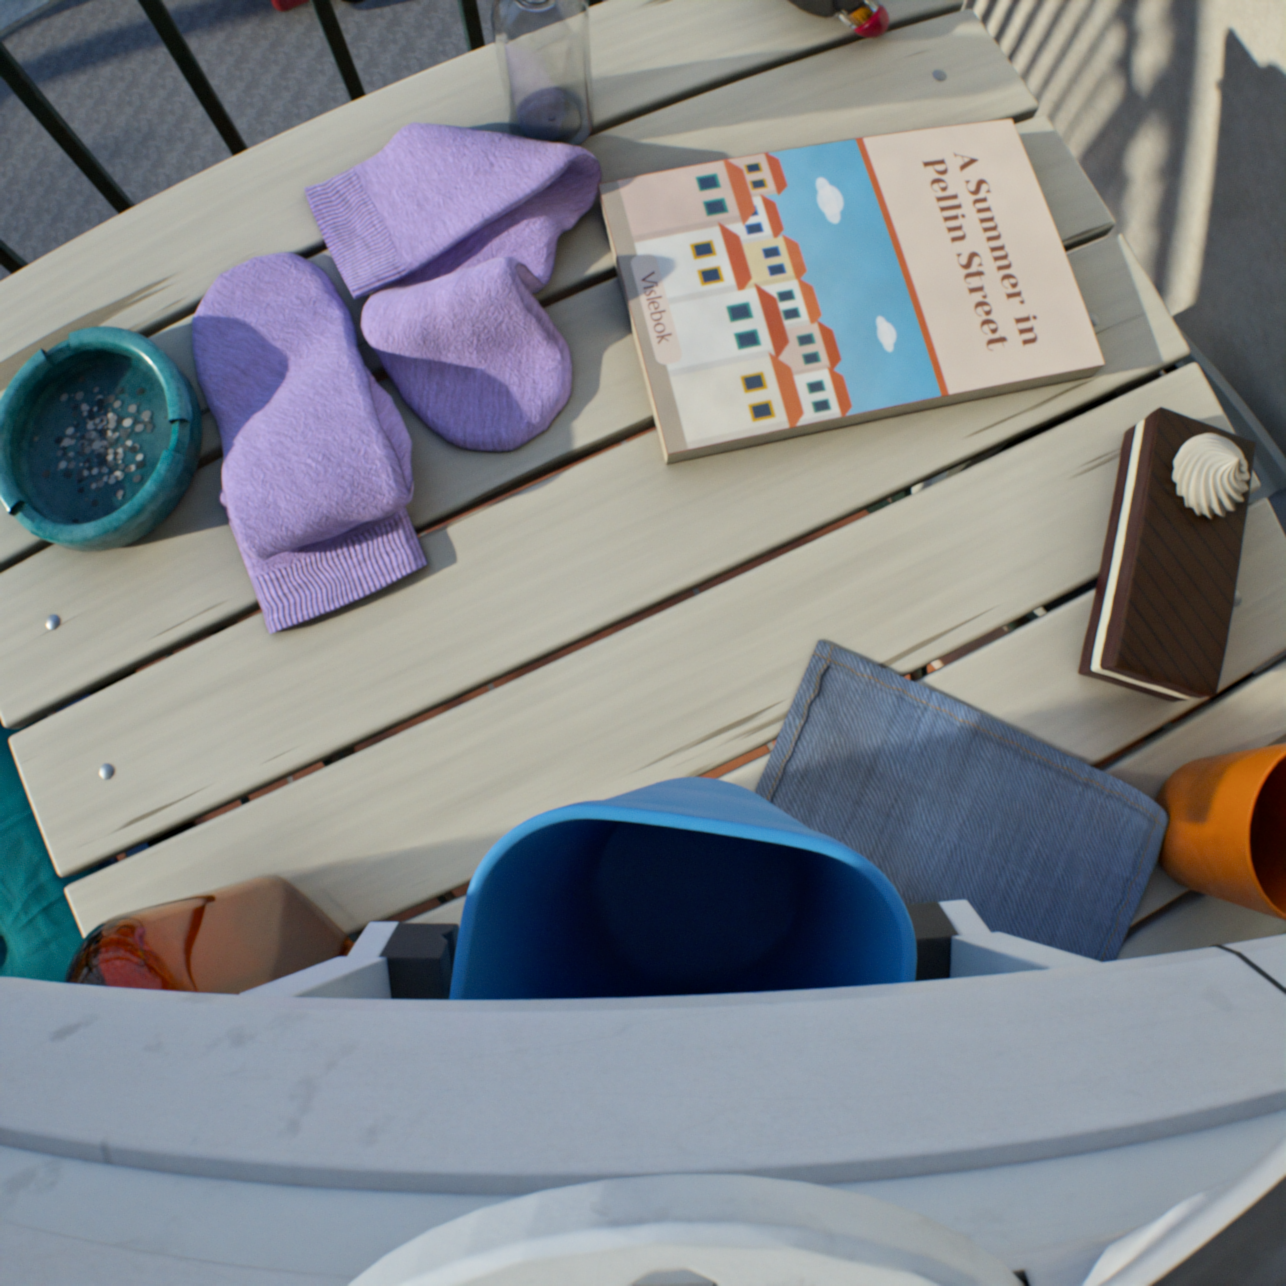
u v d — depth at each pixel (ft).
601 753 1.553
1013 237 1.607
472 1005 0.410
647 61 1.713
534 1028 0.387
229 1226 0.276
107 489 1.583
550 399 1.604
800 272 1.597
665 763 1.550
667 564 1.591
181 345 1.644
